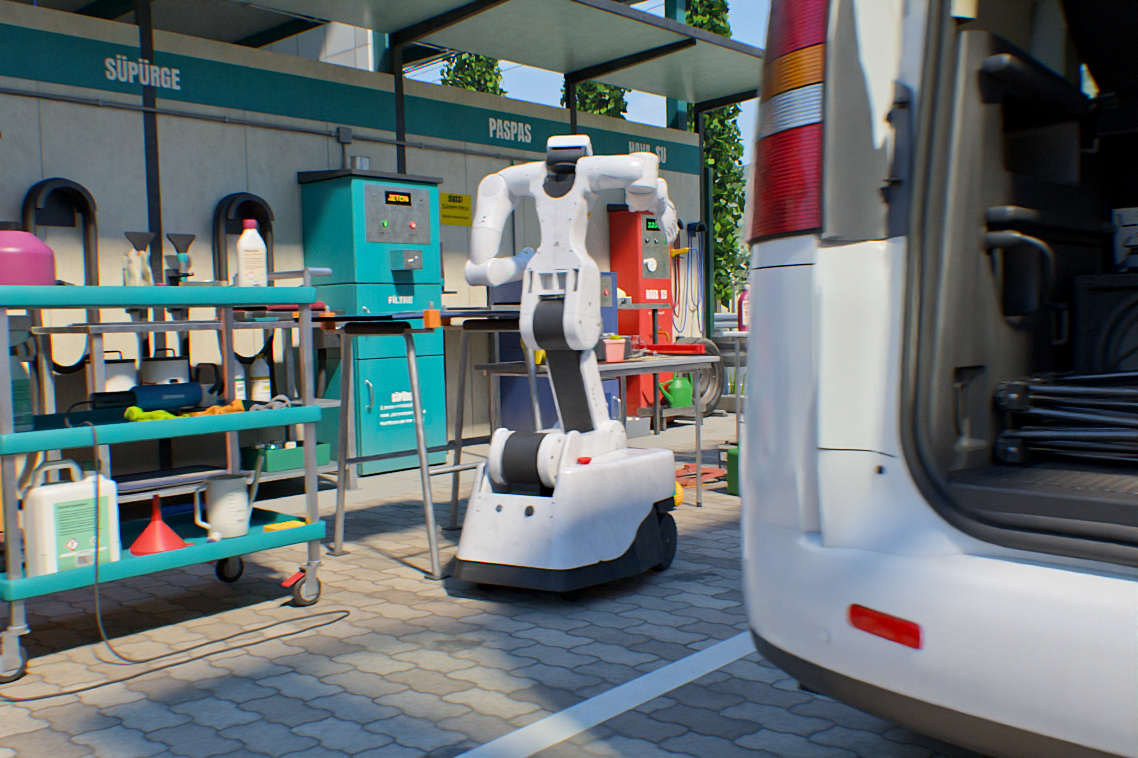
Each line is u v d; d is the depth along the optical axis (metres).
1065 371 1.724
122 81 4.775
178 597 3.055
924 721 1.311
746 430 1.569
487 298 6.488
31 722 2.116
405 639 2.608
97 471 2.436
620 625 2.686
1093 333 1.651
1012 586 1.215
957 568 1.276
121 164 4.783
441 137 6.177
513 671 2.356
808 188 1.409
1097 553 1.187
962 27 1.532
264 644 2.593
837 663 1.398
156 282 4.920
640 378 7.210
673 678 2.285
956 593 1.256
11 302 2.314
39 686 2.326
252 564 3.449
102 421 2.934
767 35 1.535
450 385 6.284
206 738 2.015
